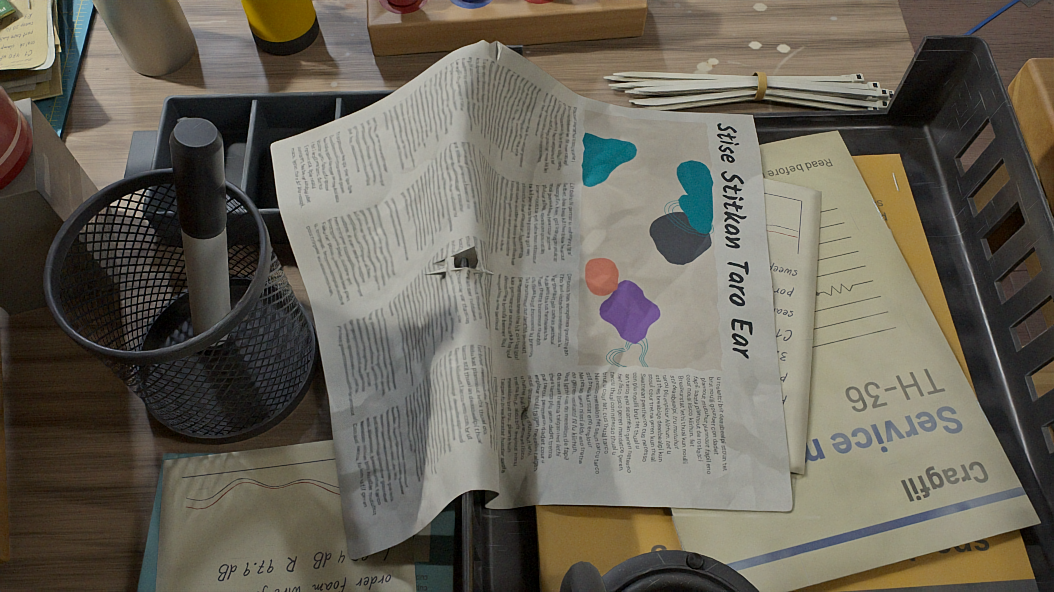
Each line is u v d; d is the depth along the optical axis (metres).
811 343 0.400
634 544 0.363
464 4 0.490
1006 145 0.408
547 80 0.445
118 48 0.504
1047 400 0.381
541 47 0.507
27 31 0.490
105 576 0.370
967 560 0.361
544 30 0.498
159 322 0.418
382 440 0.380
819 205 0.436
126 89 0.491
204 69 0.498
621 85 0.490
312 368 0.406
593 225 0.425
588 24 0.497
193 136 0.309
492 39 0.500
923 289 0.419
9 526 0.379
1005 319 0.410
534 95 0.443
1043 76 0.494
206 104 0.455
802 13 0.521
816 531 0.363
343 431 0.389
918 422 0.385
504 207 0.429
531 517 0.379
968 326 0.423
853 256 0.424
